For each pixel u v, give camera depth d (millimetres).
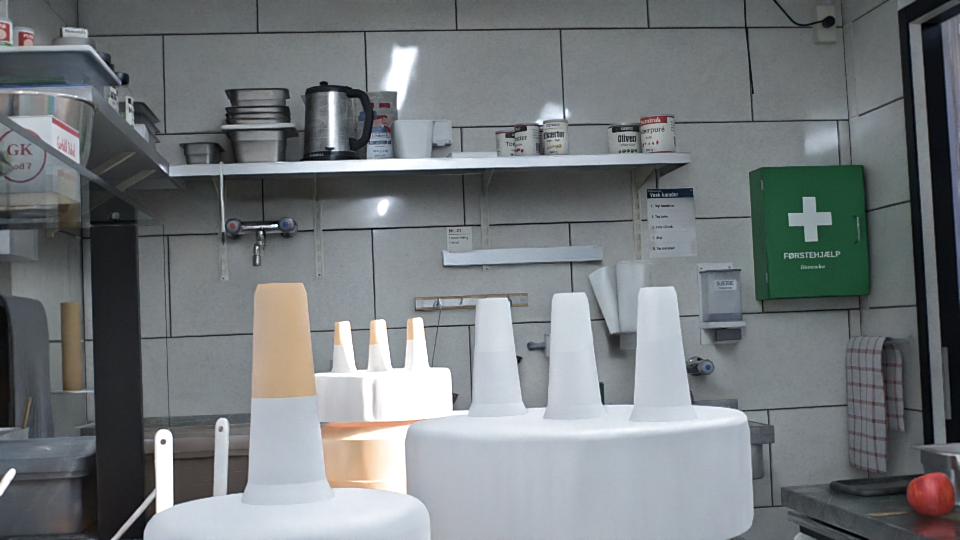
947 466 2128
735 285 3627
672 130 3443
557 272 3661
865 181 3701
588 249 3645
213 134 3562
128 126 2620
